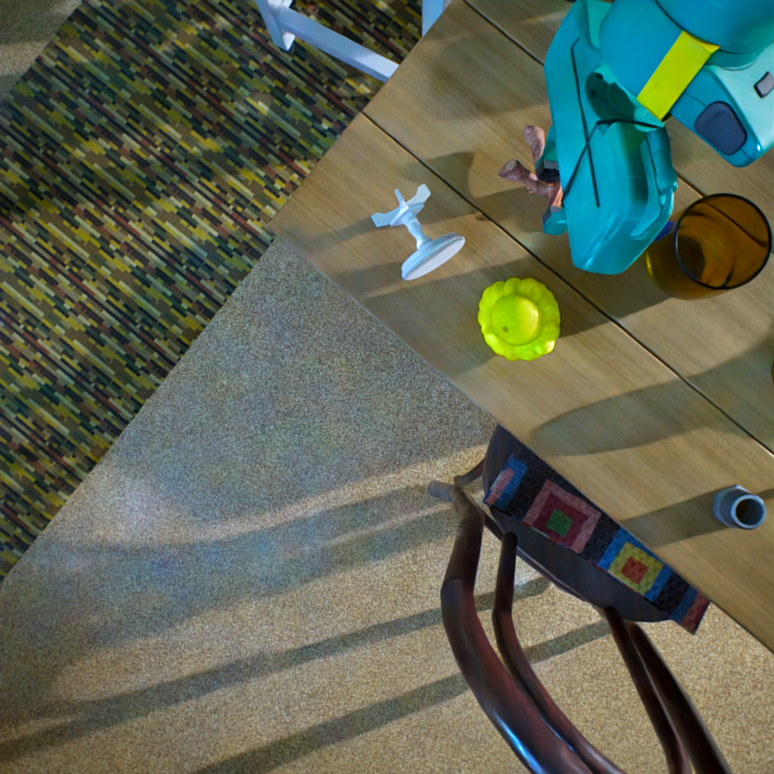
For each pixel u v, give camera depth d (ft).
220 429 4.515
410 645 4.458
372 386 4.465
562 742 1.587
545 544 2.918
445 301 1.988
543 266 1.974
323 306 4.479
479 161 1.982
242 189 4.487
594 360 1.967
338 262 2.002
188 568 4.528
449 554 4.444
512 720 1.603
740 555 1.949
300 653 4.493
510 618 2.096
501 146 1.978
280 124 4.475
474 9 1.989
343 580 4.478
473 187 1.983
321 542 4.484
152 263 4.518
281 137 4.474
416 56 1.990
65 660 4.570
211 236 4.498
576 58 1.577
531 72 1.974
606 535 2.834
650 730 4.384
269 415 4.499
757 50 1.175
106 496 4.553
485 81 1.980
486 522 3.287
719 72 1.186
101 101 4.532
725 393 1.950
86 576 4.561
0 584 4.590
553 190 1.711
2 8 4.578
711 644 4.364
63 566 4.569
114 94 4.528
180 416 4.527
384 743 4.468
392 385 4.459
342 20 4.453
